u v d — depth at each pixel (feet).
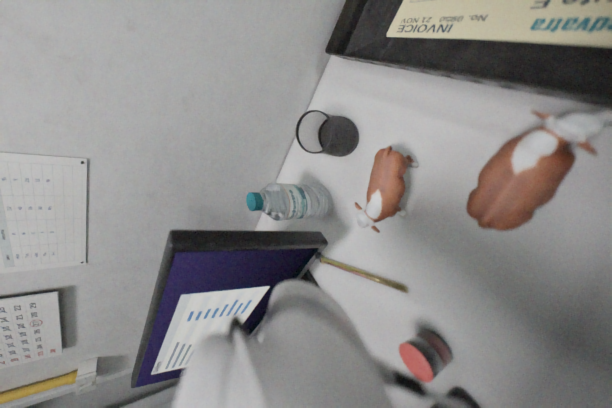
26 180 1.122
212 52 1.172
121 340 2.163
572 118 0.513
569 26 0.620
